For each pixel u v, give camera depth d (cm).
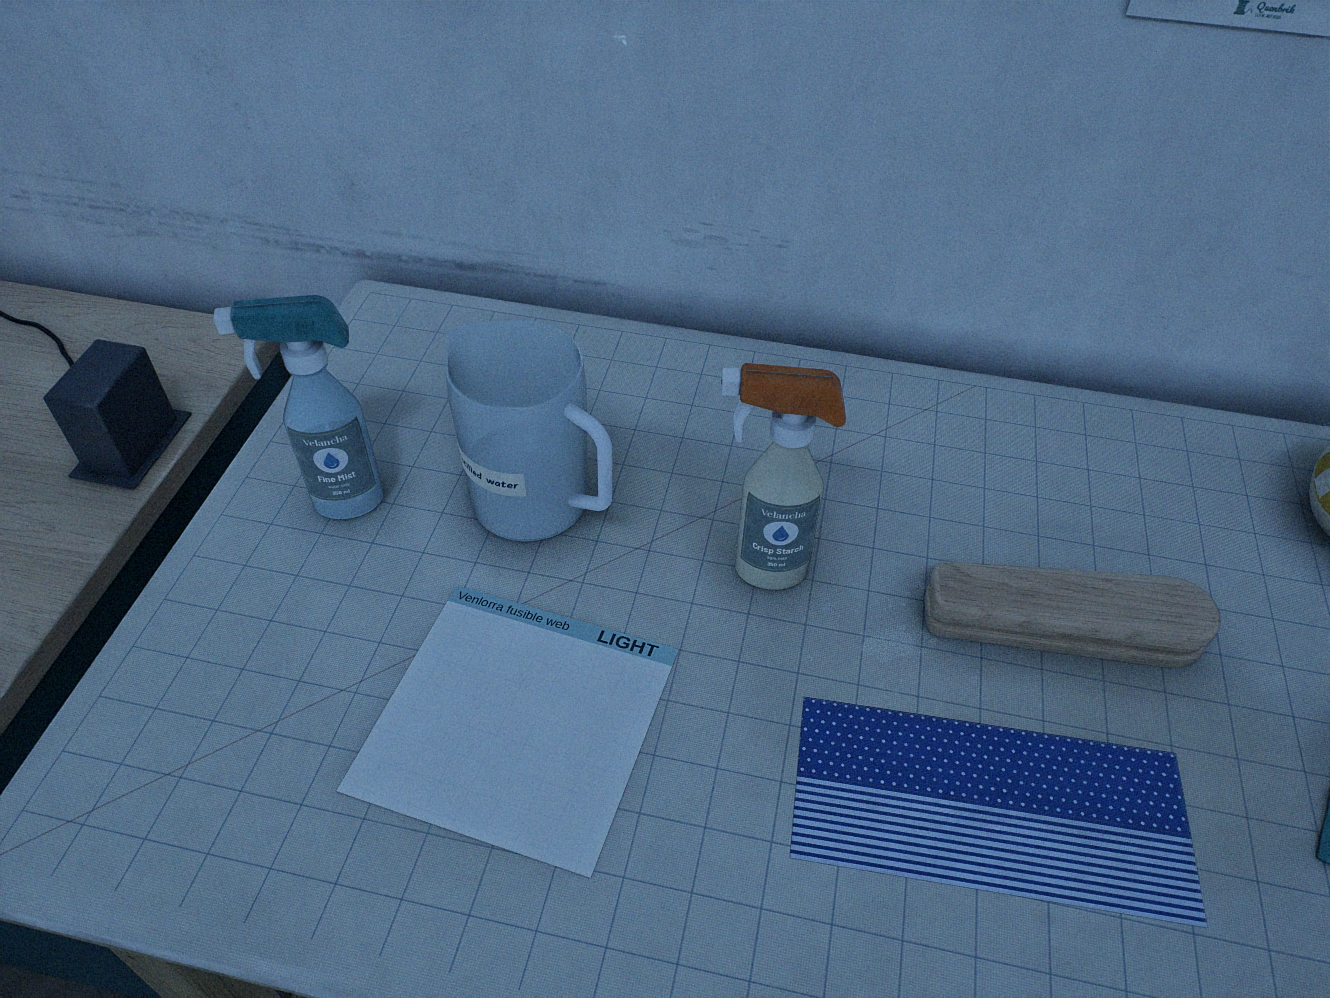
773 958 73.2
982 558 97.6
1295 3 85.5
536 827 79.2
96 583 108.3
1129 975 72.8
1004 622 88.6
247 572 95.1
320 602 93.0
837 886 76.7
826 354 116.9
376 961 72.6
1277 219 99.3
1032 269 108.8
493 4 100.7
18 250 139.5
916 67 96.3
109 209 130.7
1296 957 73.8
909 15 93.1
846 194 107.2
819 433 108.4
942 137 100.6
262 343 132.1
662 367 115.0
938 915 75.4
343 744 83.7
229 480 102.7
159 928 73.9
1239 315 107.5
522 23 101.4
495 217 118.8
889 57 96.2
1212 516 101.6
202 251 132.4
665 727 85.2
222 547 97.0
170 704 85.9
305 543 97.5
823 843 78.8
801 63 98.4
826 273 114.6
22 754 104.0
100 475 115.8
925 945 74.0
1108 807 81.2
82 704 85.8
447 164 115.0
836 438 108.0
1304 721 86.6
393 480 103.0
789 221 110.9
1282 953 74.0
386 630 91.1
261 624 91.3
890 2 92.7
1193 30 89.0
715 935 74.2
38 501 113.7
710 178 109.2
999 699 87.5
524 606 92.9
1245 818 80.8
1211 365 112.5
